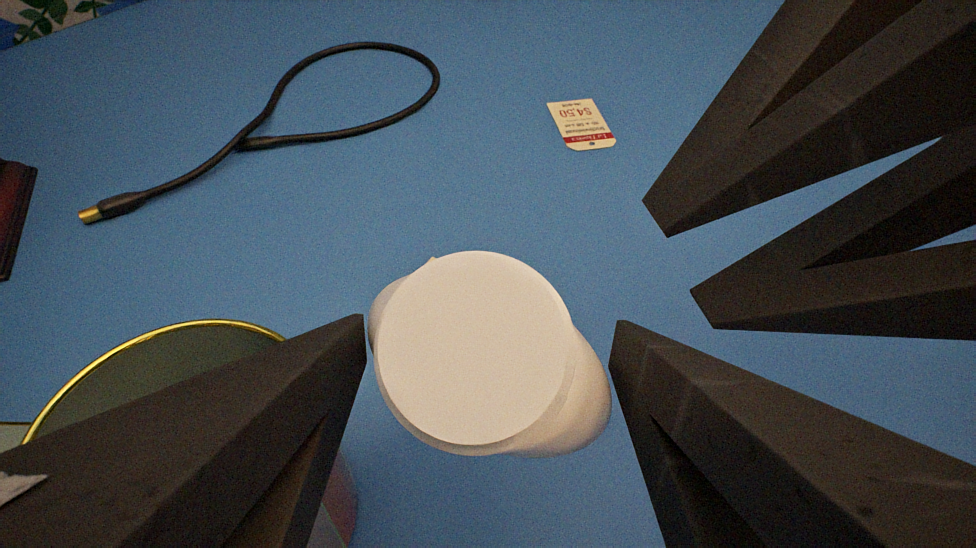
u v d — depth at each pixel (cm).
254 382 6.5
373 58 47.4
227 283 31.1
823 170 7.7
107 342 28.5
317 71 45.9
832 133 7.3
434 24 51.6
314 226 34.1
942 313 9.1
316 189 36.3
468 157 38.7
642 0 55.4
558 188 36.7
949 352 28.7
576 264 32.3
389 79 45.2
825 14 8.1
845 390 27.2
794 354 28.5
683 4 55.0
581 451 25.0
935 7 6.5
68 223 34.0
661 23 52.3
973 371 28.0
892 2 8.1
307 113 42.0
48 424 17.9
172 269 31.7
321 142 39.6
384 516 23.1
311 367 7.2
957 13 6.2
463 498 23.6
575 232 34.0
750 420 6.0
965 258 9.0
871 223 10.3
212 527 5.1
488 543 22.4
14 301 30.1
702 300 10.7
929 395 27.0
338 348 8.3
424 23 51.7
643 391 8.5
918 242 10.8
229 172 37.4
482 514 23.2
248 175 37.2
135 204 34.5
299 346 7.7
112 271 31.6
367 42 48.1
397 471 24.3
